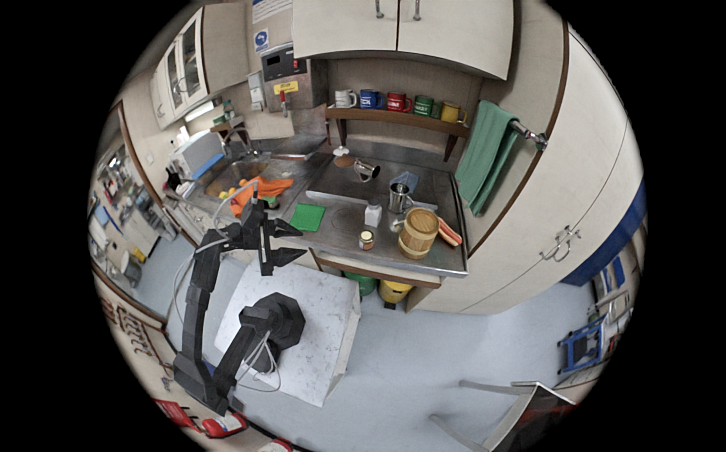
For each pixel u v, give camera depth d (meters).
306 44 0.299
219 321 0.972
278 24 0.372
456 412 0.580
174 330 0.709
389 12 0.204
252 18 0.296
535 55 0.120
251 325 0.311
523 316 1.021
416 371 0.877
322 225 0.589
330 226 0.587
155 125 0.492
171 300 0.914
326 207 0.646
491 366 0.793
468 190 0.465
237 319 0.444
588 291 0.873
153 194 0.693
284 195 0.698
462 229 0.572
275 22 0.359
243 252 1.029
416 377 0.845
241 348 0.238
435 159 0.801
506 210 0.354
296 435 0.442
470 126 0.637
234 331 0.411
